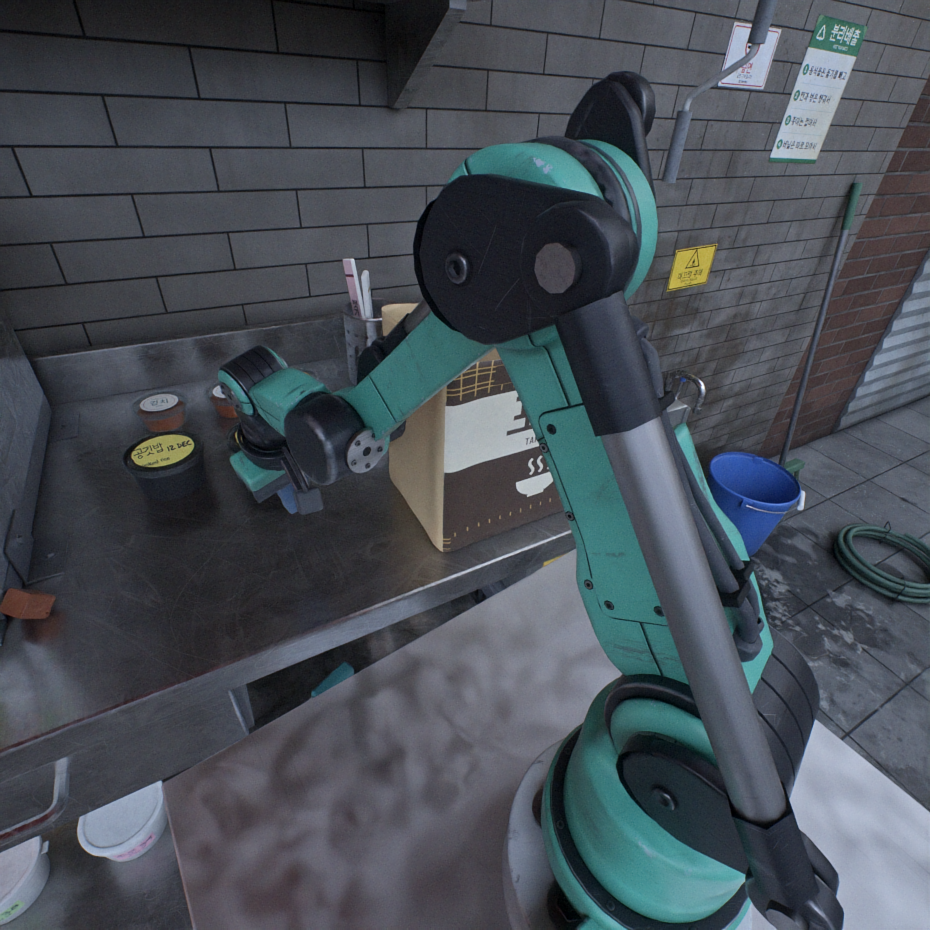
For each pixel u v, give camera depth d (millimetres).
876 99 1450
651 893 231
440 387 266
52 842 869
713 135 1239
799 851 148
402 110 887
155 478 635
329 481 320
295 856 340
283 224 890
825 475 2275
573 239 114
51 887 822
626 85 183
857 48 1314
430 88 890
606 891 253
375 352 332
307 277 956
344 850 344
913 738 1342
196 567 579
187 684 474
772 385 2020
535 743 406
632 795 209
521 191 130
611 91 178
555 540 650
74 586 549
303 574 579
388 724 412
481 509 607
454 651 468
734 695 137
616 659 215
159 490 648
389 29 801
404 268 1038
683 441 188
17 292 766
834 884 159
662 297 1450
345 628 541
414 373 270
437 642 474
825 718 1373
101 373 837
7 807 486
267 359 374
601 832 237
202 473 684
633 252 122
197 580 564
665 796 190
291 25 758
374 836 351
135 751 529
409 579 582
